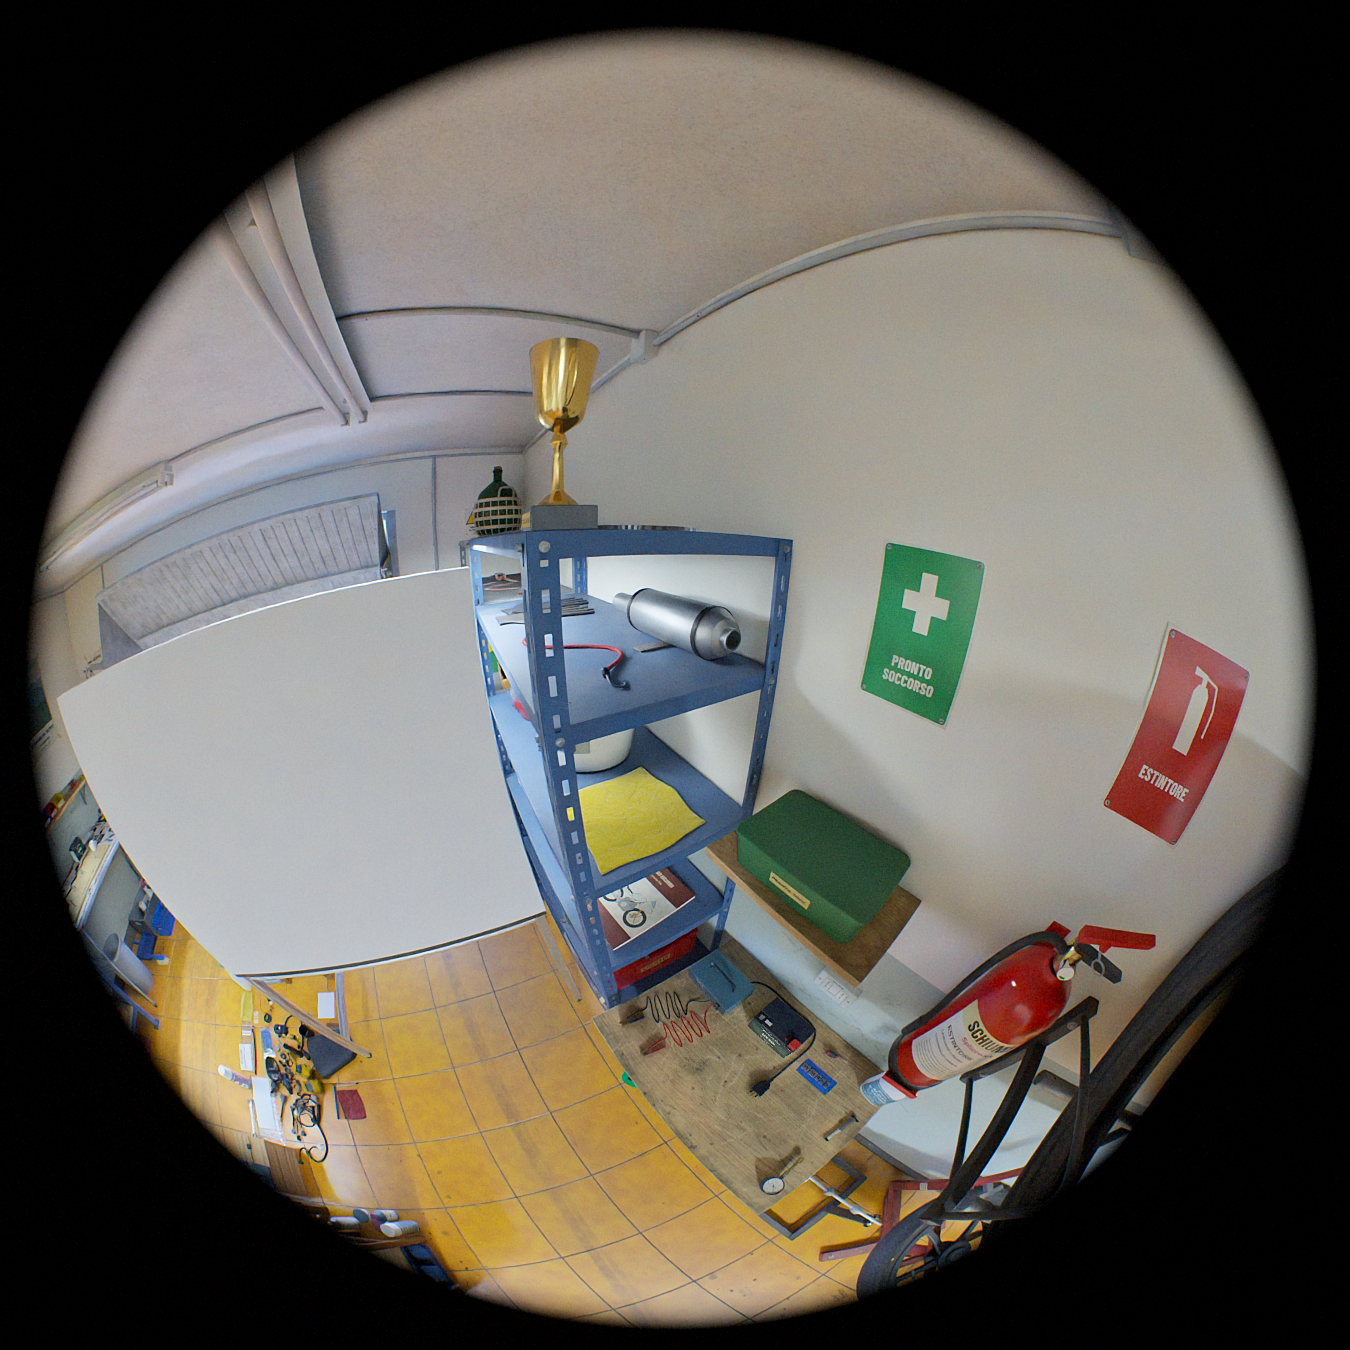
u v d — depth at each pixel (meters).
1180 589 0.107
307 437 0.806
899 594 0.447
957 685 0.396
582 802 0.818
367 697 0.496
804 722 0.645
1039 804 0.299
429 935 0.692
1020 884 0.311
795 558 0.590
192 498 0.579
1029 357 0.175
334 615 0.423
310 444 0.886
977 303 0.186
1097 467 0.166
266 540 1.080
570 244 0.332
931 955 0.432
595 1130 0.649
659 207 0.251
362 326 0.370
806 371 0.453
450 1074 0.733
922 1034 0.316
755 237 0.314
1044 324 0.129
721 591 0.766
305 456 0.984
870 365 0.363
